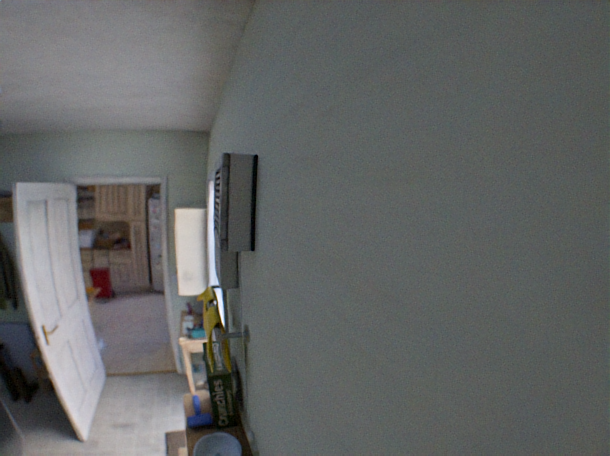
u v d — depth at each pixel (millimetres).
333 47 175
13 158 1293
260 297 382
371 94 139
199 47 726
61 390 1076
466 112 86
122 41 598
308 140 219
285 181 272
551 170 59
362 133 149
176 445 1403
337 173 176
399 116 120
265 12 392
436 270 103
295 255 249
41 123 1208
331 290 186
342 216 172
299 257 240
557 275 58
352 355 160
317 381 208
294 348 257
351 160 161
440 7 86
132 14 480
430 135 103
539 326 61
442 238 100
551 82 54
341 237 173
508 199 73
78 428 1115
